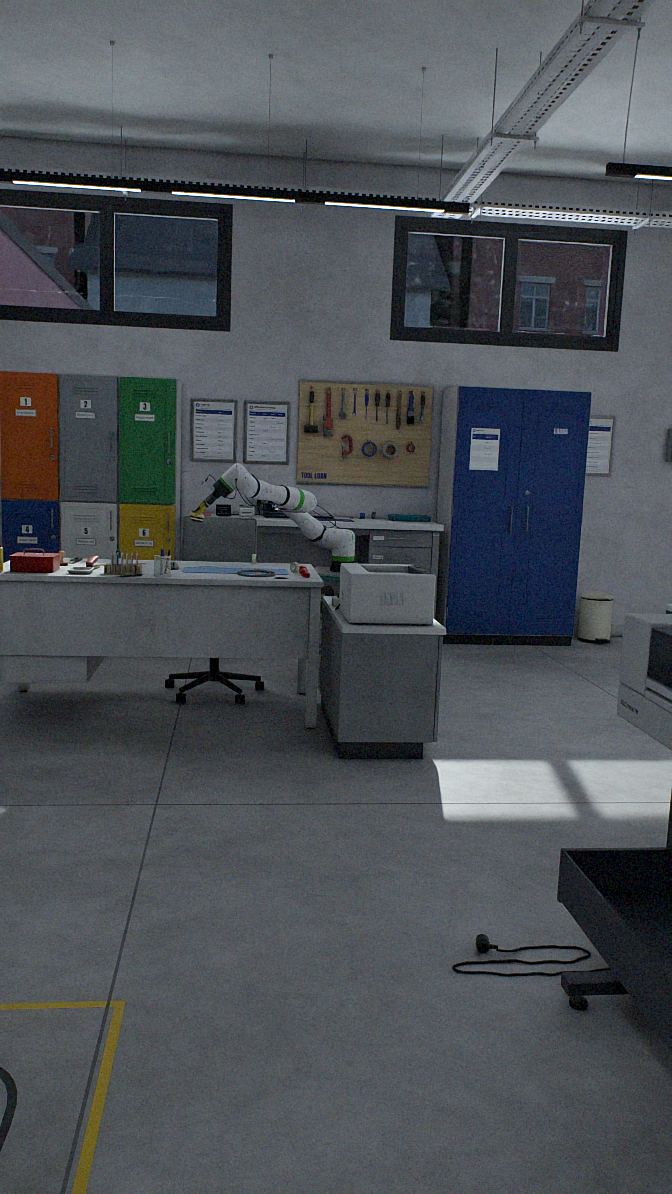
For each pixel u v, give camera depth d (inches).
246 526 200.30
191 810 129.52
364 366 263.19
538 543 256.88
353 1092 72.35
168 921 98.12
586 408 252.62
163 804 131.35
